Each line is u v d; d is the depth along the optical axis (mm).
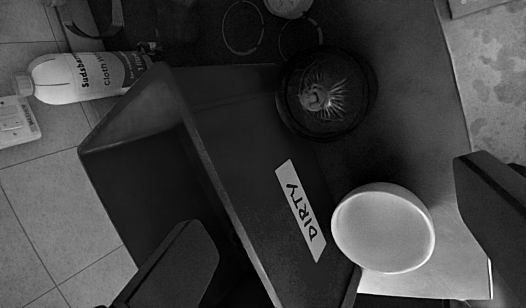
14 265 370
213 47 401
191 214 491
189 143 508
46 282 403
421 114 279
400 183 319
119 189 395
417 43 257
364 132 322
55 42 496
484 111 906
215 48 400
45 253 414
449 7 848
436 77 259
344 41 296
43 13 481
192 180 514
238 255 552
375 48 281
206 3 379
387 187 269
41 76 333
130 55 454
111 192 383
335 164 359
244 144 245
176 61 456
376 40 278
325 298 288
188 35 420
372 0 265
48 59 340
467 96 922
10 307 348
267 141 278
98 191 368
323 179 365
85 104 530
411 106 282
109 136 338
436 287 337
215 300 478
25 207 405
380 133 311
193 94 210
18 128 393
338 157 353
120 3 484
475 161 52
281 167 285
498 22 789
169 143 494
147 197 429
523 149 870
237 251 550
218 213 538
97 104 534
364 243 332
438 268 327
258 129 270
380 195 323
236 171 227
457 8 834
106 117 269
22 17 446
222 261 518
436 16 240
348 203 330
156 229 426
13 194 394
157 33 458
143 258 394
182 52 441
